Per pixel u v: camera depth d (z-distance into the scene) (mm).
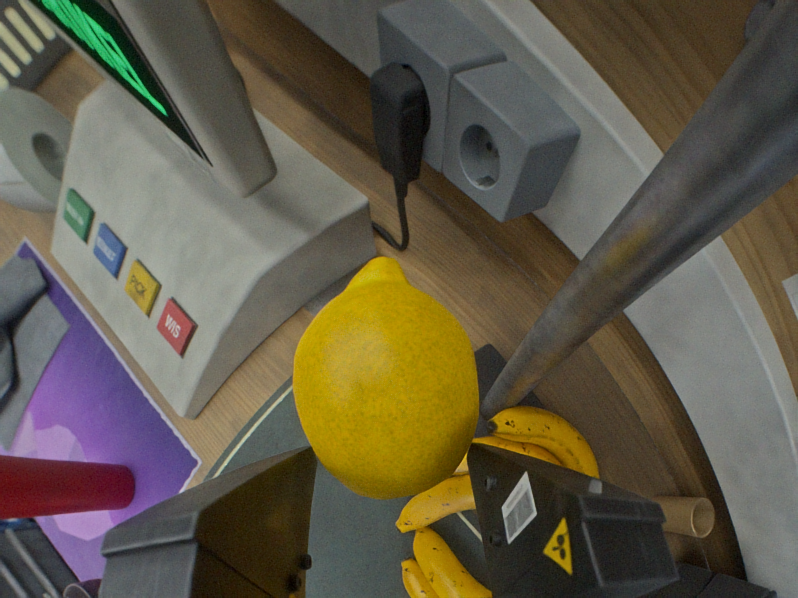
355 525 270
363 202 115
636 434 296
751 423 148
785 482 152
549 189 94
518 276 217
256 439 223
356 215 123
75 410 141
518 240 178
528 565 81
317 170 92
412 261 194
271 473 67
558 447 240
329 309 63
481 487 116
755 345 102
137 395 167
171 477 210
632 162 58
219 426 210
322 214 112
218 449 218
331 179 98
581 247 130
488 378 242
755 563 240
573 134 55
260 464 71
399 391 75
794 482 144
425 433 87
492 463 101
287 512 81
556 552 66
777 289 76
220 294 125
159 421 186
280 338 197
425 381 76
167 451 200
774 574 221
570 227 118
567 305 83
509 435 210
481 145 72
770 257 65
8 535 443
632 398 273
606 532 56
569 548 61
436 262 199
